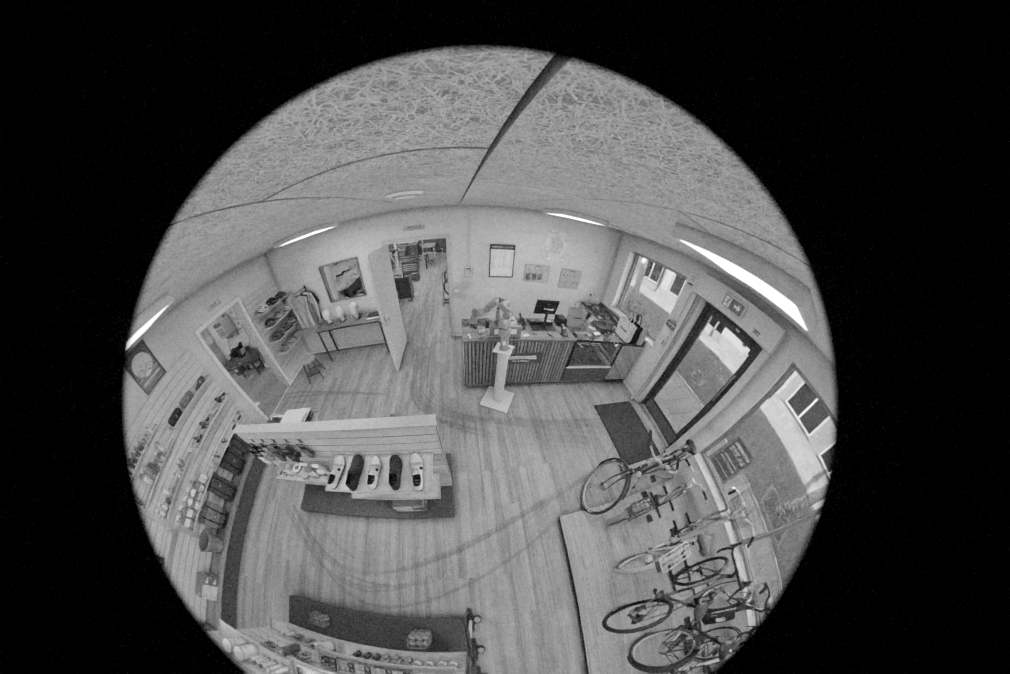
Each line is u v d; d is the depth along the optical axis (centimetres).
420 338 433.3
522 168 38.9
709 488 166.5
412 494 171.5
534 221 267.1
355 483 131.5
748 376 114.3
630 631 78.9
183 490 84.1
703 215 22.8
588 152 19.3
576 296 382.6
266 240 83.8
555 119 11.4
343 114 6.9
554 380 348.8
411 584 158.8
